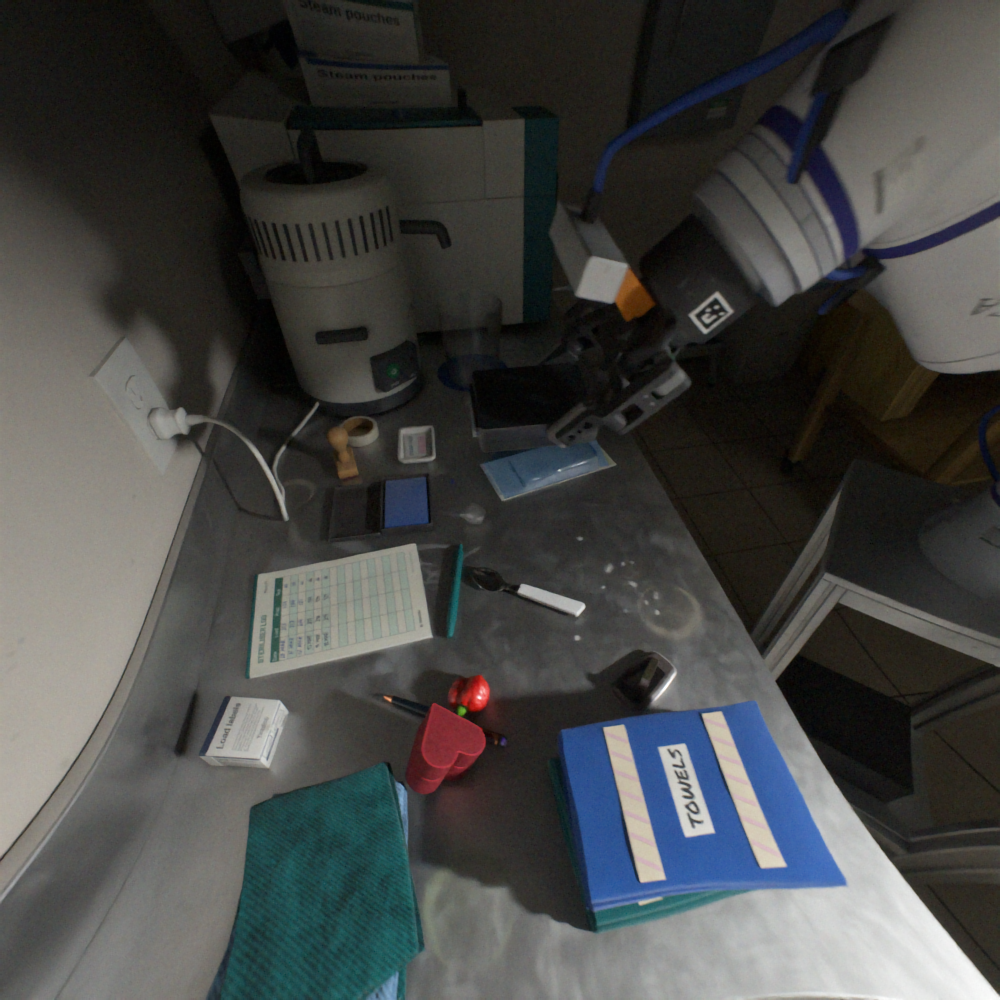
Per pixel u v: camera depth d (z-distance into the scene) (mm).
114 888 442
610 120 2004
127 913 439
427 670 575
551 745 517
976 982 426
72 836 404
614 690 546
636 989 396
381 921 386
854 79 257
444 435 880
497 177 926
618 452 845
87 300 508
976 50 255
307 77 913
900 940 429
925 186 281
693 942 411
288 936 385
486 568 664
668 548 699
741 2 1819
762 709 540
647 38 1837
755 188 285
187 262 724
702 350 2478
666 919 419
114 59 717
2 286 438
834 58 257
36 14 622
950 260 310
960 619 725
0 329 423
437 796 484
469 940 409
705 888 381
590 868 377
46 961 409
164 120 776
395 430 890
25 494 403
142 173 670
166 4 946
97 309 517
